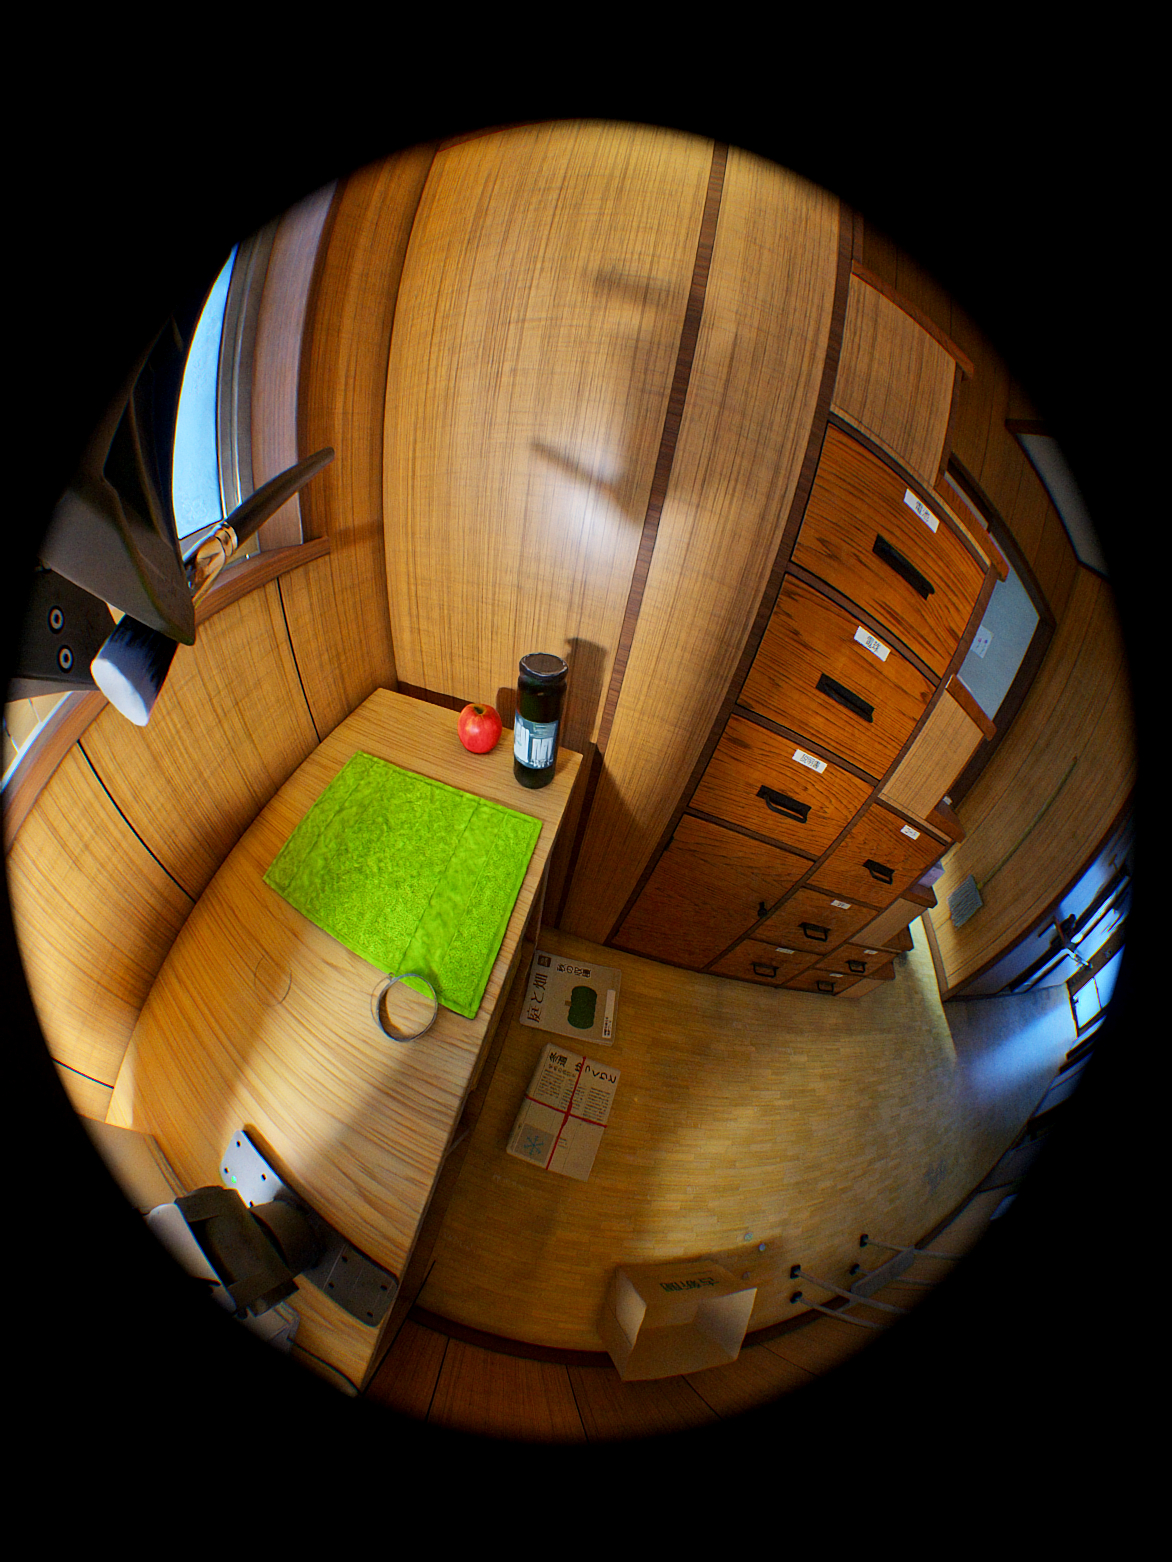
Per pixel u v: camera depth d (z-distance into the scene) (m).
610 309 0.170
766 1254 0.309
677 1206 0.493
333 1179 0.117
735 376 0.190
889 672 0.320
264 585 0.249
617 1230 0.447
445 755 0.470
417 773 0.438
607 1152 0.616
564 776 0.483
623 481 0.318
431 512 0.392
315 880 0.297
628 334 0.190
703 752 0.520
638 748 0.555
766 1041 0.851
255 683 0.285
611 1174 0.570
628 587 0.403
